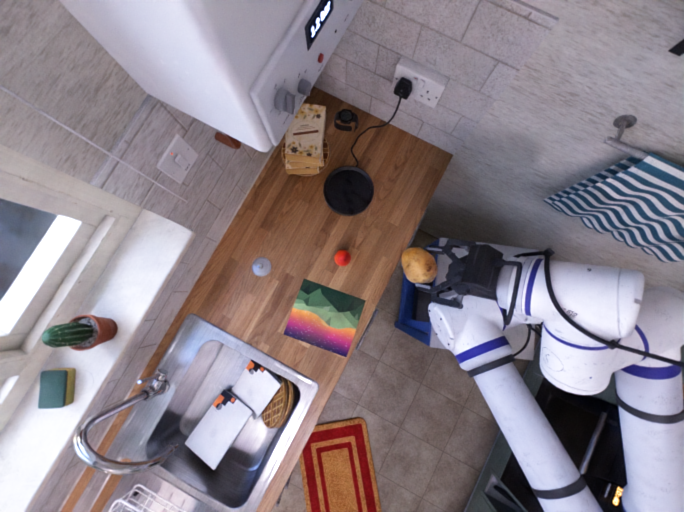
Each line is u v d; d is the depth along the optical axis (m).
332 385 0.946
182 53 0.315
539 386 1.582
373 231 1.008
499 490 1.534
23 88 0.366
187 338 0.961
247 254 0.997
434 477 1.755
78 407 0.754
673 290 0.482
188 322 0.967
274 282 0.986
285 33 0.374
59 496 0.865
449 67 0.733
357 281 0.987
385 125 0.998
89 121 0.454
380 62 0.824
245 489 0.977
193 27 0.265
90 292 0.812
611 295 0.382
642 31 0.500
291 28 0.374
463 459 1.768
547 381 1.520
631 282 0.376
